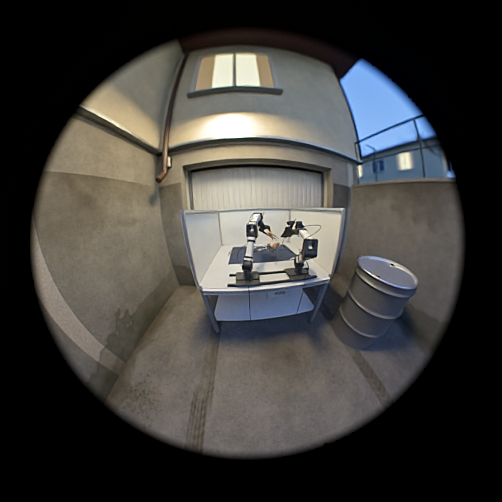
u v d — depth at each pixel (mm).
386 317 388
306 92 813
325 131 1086
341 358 541
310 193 1748
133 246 935
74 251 269
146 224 1158
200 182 1616
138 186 940
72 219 245
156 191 1302
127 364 383
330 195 1572
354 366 411
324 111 942
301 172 1631
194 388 421
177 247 1647
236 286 813
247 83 768
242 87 765
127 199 808
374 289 506
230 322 1176
